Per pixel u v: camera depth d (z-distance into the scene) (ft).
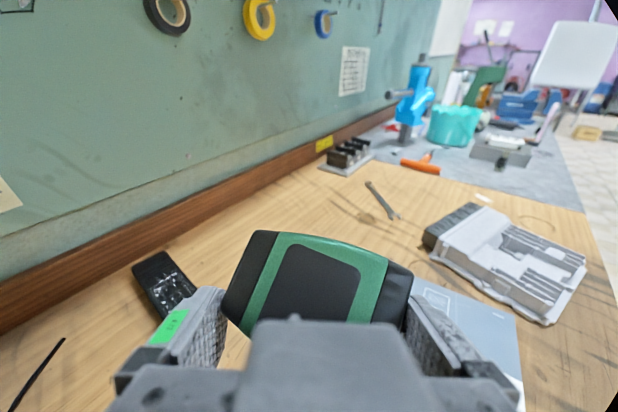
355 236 1.721
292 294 0.359
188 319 0.306
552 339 1.118
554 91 3.849
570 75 14.219
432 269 1.469
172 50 1.319
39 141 1.032
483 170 2.644
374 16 2.887
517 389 0.227
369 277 0.368
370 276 0.368
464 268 1.427
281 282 0.363
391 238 1.704
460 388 0.206
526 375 0.995
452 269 1.469
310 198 2.137
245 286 0.365
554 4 17.719
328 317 0.353
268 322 0.172
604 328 1.159
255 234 0.386
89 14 1.026
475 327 1.111
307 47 2.152
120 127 1.246
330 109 2.789
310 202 2.084
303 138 2.670
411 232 1.759
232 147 1.863
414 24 3.979
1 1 0.818
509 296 1.275
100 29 1.068
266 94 1.956
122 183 1.339
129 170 1.345
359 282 0.364
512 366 0.973
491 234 1.534
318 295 0.359
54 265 1.188
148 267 1.362
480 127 3.652
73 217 1.266
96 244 1.305
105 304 1.257
